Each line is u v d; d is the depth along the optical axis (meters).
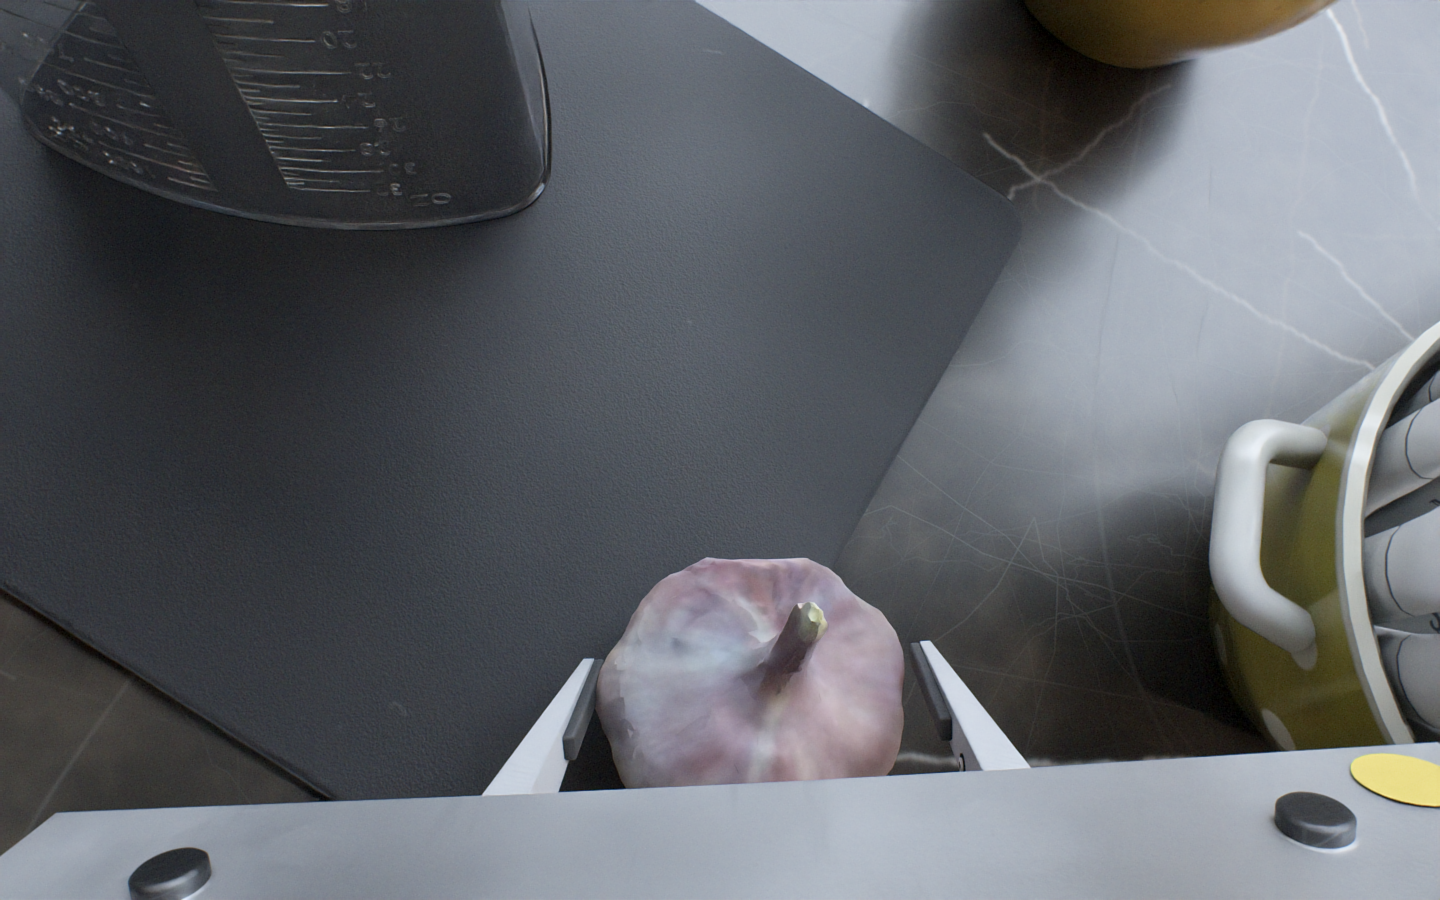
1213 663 0.223
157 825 0.089
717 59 0.239
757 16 0.247
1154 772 0.088
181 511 0.192
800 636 0.141
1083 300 0.242
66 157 0.206
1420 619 0.190
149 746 0.184
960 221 0.238
